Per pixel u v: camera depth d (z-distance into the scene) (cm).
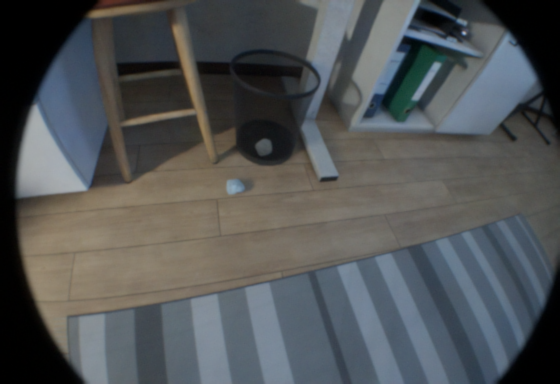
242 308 55.6
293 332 54.8
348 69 96.6
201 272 58.9
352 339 56.3
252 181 78.2
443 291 68.4
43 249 52.2
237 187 71.4
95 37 39.6
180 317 51.7
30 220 55.0
